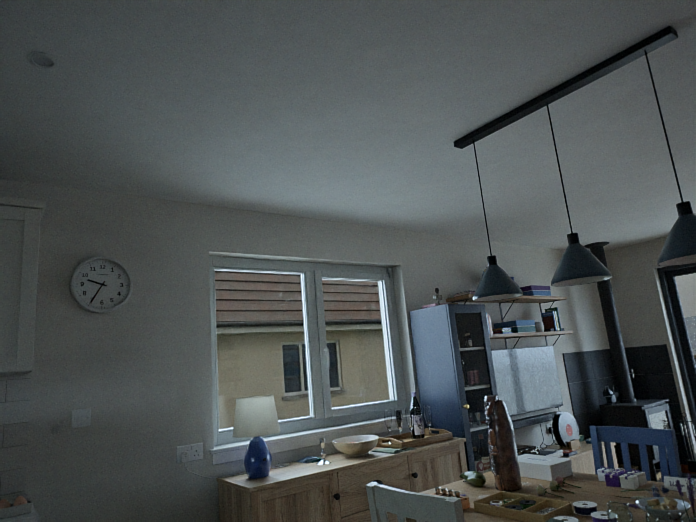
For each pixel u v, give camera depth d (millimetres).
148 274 2806
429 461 3153
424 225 4020
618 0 1586
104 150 2287
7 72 1678
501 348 4489
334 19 1560
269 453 2697
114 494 2466
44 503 2295
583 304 5496
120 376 2603
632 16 1670
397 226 3981
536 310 4944
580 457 4094
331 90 1956
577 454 4065
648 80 2088
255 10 1493
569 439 4280
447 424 3518
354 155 2575
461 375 3501
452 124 2328
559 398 4708
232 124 2152
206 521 2689
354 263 3782
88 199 2709
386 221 3815
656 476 4539
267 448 2706
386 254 3920
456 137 2469
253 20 1534
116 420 2545
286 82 1876
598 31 1734
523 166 2931
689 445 4996
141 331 2715
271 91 1927
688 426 5012
